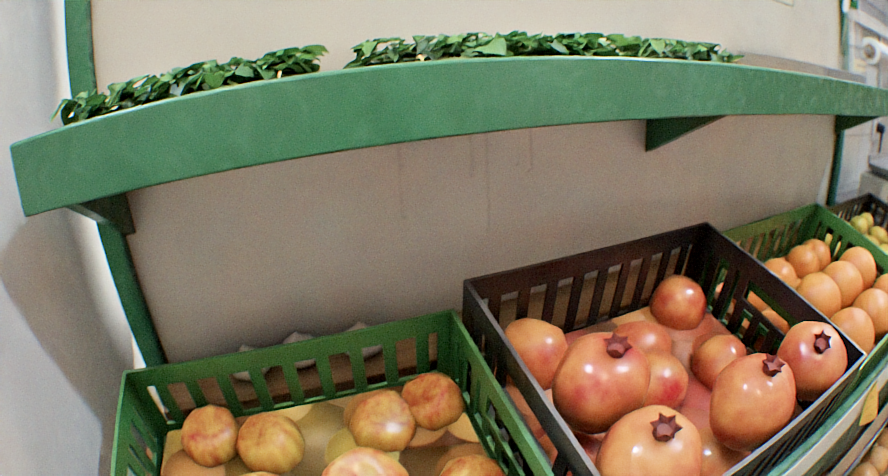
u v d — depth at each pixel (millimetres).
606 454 303
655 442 286
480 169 609
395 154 565
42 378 301
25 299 302
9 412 229
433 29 526
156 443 423
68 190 257
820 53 787
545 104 356
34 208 249
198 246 520
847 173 1005
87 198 264
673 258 776
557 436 341
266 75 386
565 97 360
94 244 494
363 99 311
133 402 398
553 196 661
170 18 421
